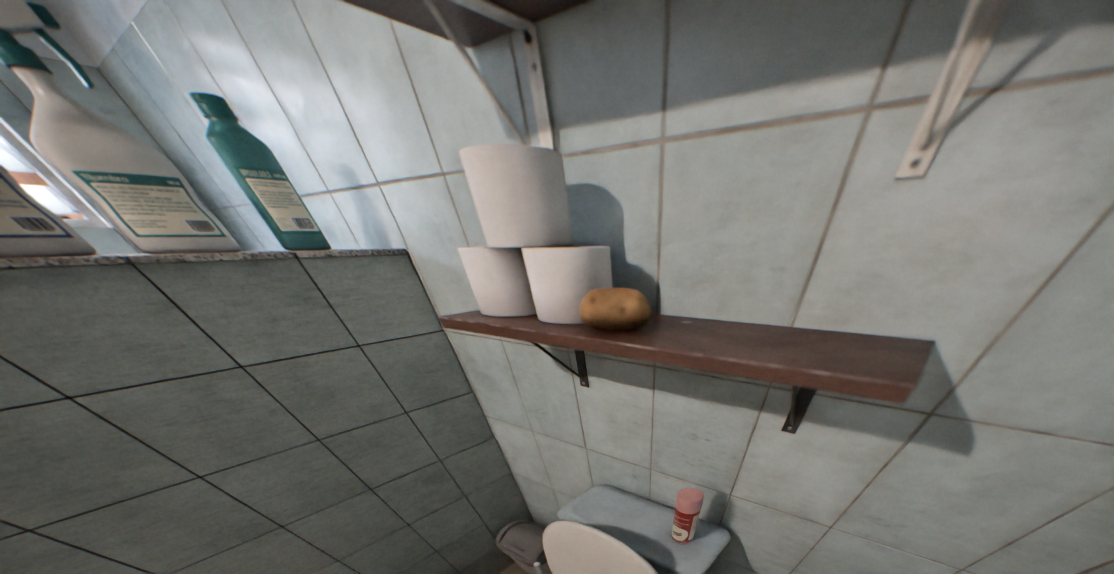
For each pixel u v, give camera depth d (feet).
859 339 1.191
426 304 2.506
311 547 2.759
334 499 2.706
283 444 2.279
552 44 1.146
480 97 1.376
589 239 1.558
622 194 1.357
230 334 1.858
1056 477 1.272
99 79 2.653
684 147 1.157
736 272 1.343
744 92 1.000
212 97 1.522
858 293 1.192
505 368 2.635
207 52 1.949
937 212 0.971
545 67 1.199
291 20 1.558
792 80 0.939
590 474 3.135
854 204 1.045
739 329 1.341
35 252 1.390
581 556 2.464
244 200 2.881
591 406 2.415
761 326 1.382
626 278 1.599
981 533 1.579
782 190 1.106
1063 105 0.767
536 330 1.371
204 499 2.118
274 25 1.618
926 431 1.392
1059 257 0.916
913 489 1.599
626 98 1.146
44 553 1.753
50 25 1.238
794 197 1.103
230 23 1.735
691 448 2.187
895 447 1.505
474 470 3.649
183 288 1.668
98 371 1.604
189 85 2.224
